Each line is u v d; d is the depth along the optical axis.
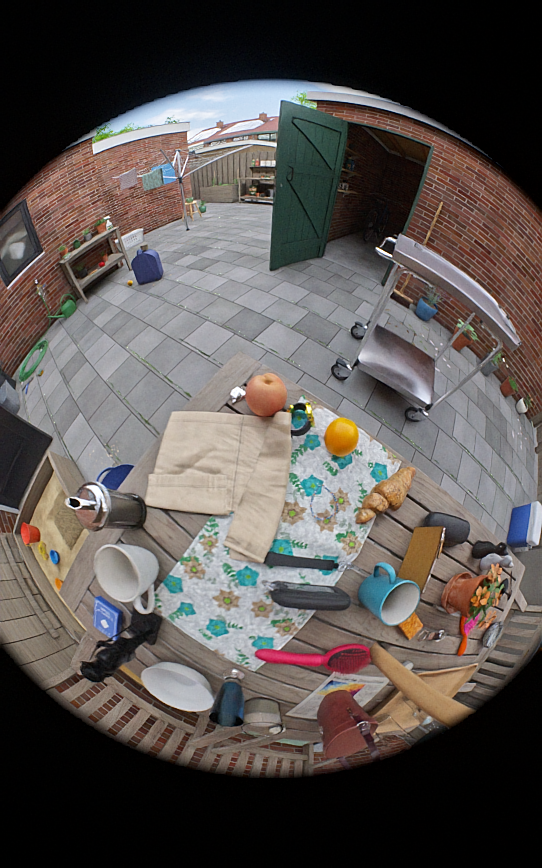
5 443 0.646
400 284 1.807
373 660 0.218
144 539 0.326
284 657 0.231
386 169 1.544
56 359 1.401
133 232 2.366
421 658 0.213
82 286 1.533
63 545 0.743
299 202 1.255
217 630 0.267
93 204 0.909
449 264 0.666
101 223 1.237
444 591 0.284
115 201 1.576
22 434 0.790
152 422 1.199
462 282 0.583
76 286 1.450
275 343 1.465
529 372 1.153
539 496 0.955
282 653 0.239
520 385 1.363
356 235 2.785
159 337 1.467
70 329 1.570
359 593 0.297
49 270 1.101
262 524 0.342
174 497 0.354
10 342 1.087
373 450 0.410
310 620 0.285
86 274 1.564
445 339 1.708
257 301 1.654
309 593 0.254
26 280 0.849
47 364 1.380
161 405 1.245
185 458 0.389
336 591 0.270
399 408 1.321
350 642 0.261
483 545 0.295
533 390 1.203
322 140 0.570
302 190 1.129
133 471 0.373
